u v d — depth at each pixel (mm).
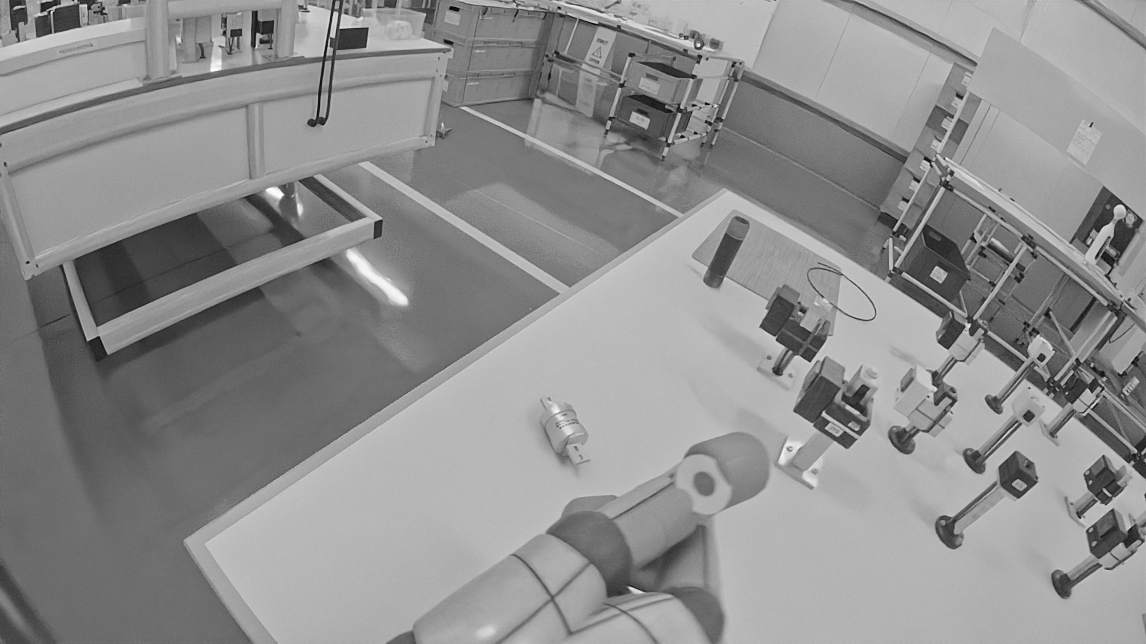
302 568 258
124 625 697
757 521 369
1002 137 3887
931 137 3832
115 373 1171
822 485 414
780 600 313
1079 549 391
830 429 375
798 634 292
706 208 866
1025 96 2531
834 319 668
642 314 558
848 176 5064
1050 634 291
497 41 3580
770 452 435
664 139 3837
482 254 2161
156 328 1170
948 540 375
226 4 790
